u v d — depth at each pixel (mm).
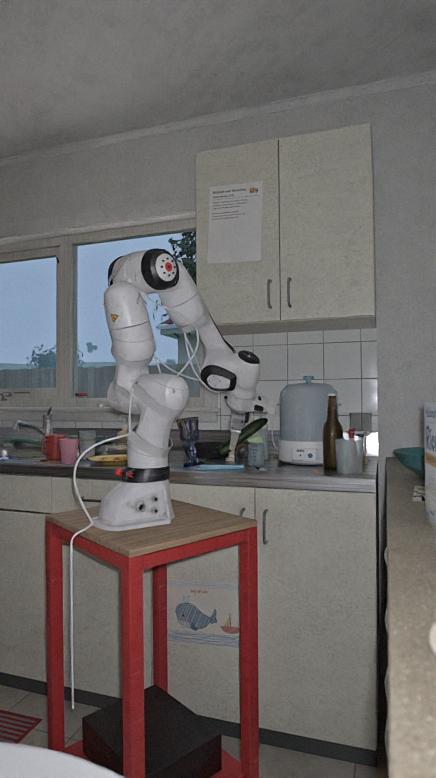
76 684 1740
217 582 1575
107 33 1714
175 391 1247
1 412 2589
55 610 1350
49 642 1351
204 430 2215
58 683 1351
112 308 1232
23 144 2464
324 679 1466
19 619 1822
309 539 1487
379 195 2008
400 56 1839
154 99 2105
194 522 1276
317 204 1760
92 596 1724
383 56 1840
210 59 1856
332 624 1461
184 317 1381
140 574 1056
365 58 1852
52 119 2246
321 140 1759
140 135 2352
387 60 1862
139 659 1050
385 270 1997
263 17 1647
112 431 2365
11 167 2607
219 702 1570
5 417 2580
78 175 2472
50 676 1347
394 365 1981
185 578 1613
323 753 1535
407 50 1807
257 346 2154
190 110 2190
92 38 1737
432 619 517
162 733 1290
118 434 2279
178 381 1264
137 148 2367
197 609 1596
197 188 1909
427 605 552
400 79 1965
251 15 1638
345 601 1450
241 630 1290
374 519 1428
